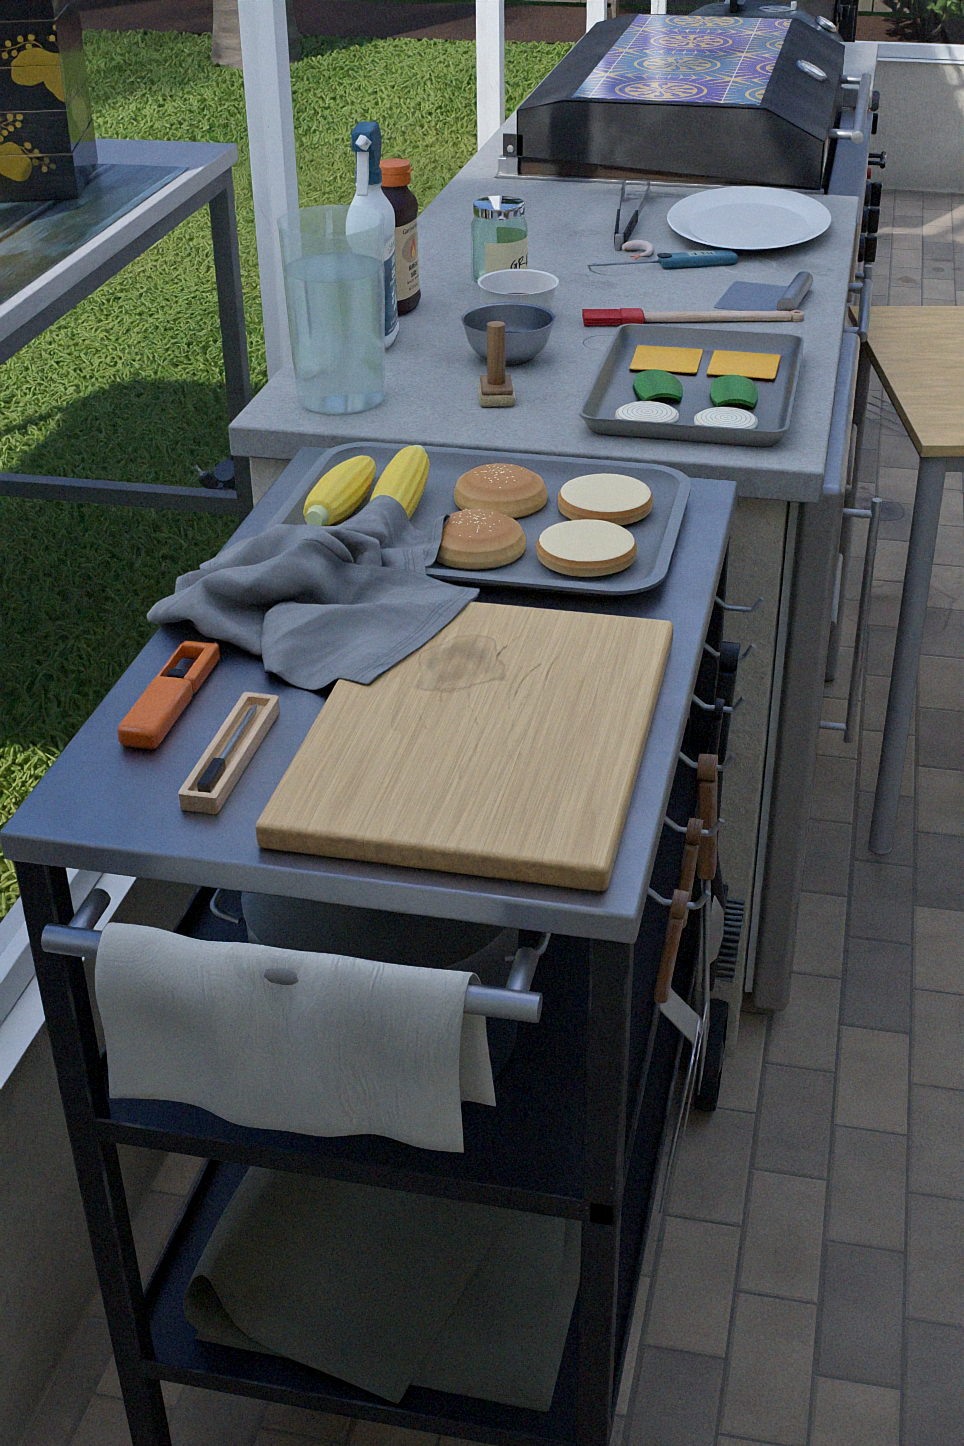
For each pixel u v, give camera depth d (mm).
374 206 2116
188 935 1721
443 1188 1421
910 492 3948
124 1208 1565
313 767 1342
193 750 1408
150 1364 1650
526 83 7672
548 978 1659
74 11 2796
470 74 7872
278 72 2267
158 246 5617
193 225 5838
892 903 2658
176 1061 1287
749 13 4240
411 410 2033
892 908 2647
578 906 1228
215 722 1445
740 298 2367
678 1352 1959
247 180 6327
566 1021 1607
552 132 2875
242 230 5777
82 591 3529
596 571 1641
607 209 2758
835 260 2516
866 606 2073
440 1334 1694
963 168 6086
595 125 2853
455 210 2763
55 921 1358
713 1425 1877
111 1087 1311
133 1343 1638
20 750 3036
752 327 2269
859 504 3895
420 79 7767
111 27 9077
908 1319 1993
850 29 5150
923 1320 1991
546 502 1792
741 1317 2000
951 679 3231
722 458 1902
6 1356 1803
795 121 2798
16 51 2646
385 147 6684
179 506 3481
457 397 2067
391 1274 1754
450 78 7794
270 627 1529
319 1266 1760
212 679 1506
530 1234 1800
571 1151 1467
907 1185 2169
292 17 8147
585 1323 1472
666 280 2442
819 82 3102
